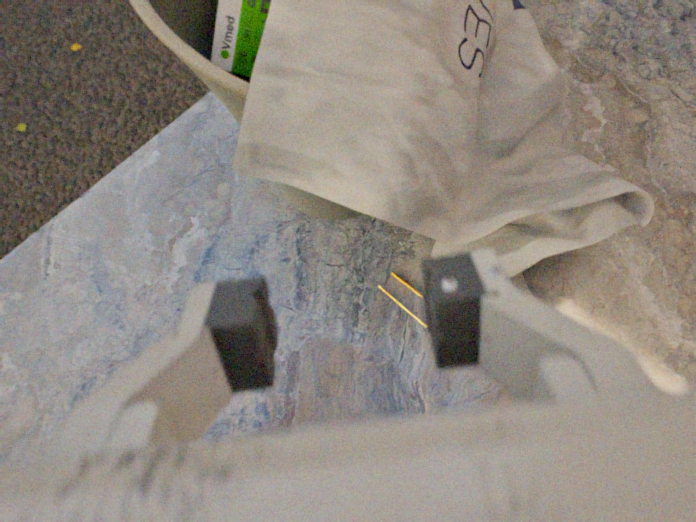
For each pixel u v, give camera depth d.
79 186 1.352
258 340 0.092
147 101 1.462
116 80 1.509
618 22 0.410
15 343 0.338
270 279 0.341
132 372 0.081
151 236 0.364
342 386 0.306
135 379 0.080
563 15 0.419
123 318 0.338
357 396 0.303
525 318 0.082
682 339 0.300
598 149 0.361
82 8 1.663
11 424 0.315
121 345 0.330
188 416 0.089
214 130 0.401
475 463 0.052
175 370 0.084
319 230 0.353
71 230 0.372
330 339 0.319
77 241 0.368
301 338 0.321
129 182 0.386
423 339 0.314
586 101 0.380
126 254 0.359
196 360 0.088
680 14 0.407
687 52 0.390
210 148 0.393
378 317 0.322
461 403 0.295
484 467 0.052
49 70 1.553
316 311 0.328
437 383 0.302
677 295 0.311
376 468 0.053
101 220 0.374
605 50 0.399
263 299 0.101
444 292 0.091
